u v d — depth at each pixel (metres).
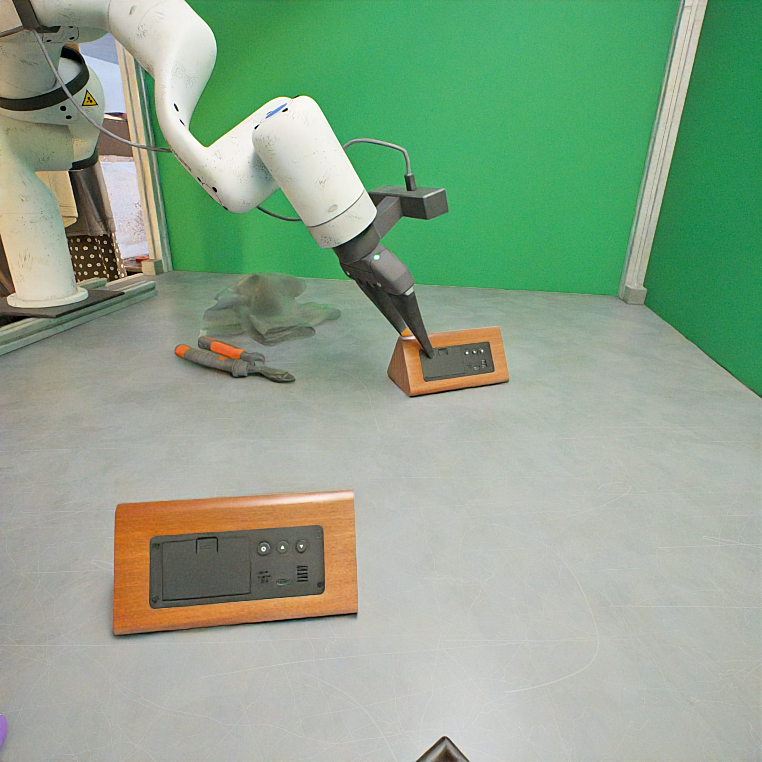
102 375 0.687
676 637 0.317
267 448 0.518
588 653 0.305
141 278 1.269
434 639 0.312
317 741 0.255
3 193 0.802
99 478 0.463
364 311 1.022
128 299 1.023
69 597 0.336
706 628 0.324
